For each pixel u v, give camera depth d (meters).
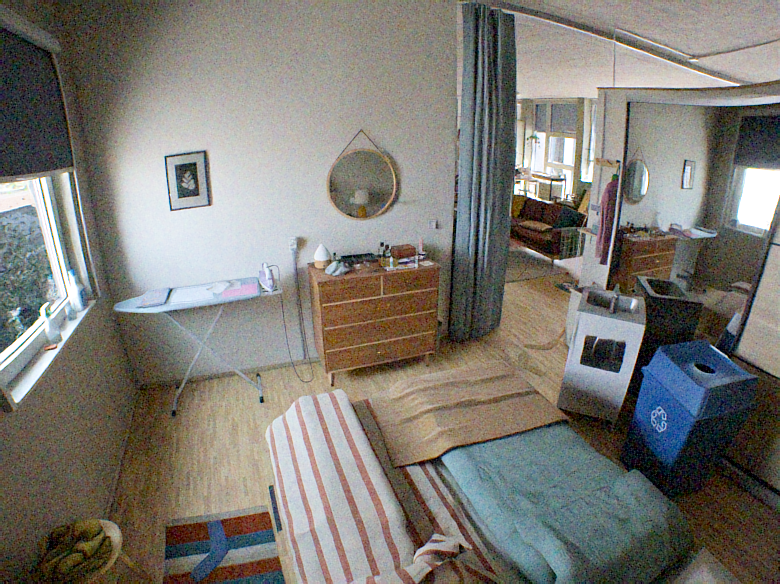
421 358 3.511
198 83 2.364
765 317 1.742
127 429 2.435
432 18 2.751
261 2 2.294
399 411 2.027
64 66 1.888
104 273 2.524
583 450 1.658
